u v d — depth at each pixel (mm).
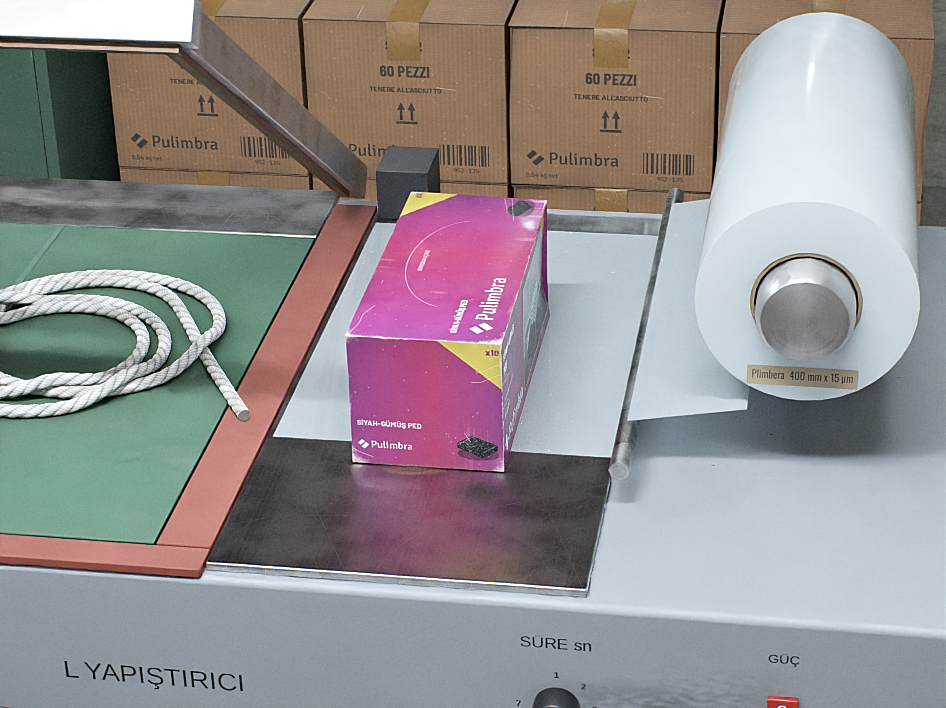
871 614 1516
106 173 3546
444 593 1553
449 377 1647
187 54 1529
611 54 3152
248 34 3230
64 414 1776
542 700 1561
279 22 3212
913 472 1678
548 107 3207
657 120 3189
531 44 3169
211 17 3226
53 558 1591
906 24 3117
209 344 1876
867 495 1651
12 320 1914
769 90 1788
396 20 3184
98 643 1620
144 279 1975
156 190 2163
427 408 1663
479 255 1759
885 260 1583
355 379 1662
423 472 1683
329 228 2075
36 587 1604
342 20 3196
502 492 1655
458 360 1639
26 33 1509
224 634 1597
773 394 1650
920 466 1686
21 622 1622
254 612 1583
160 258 2027
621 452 1638
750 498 1652
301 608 1574
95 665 1630
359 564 1574
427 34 3184
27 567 1598
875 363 1624
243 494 1661
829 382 1637
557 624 1545
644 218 2078
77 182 2185
